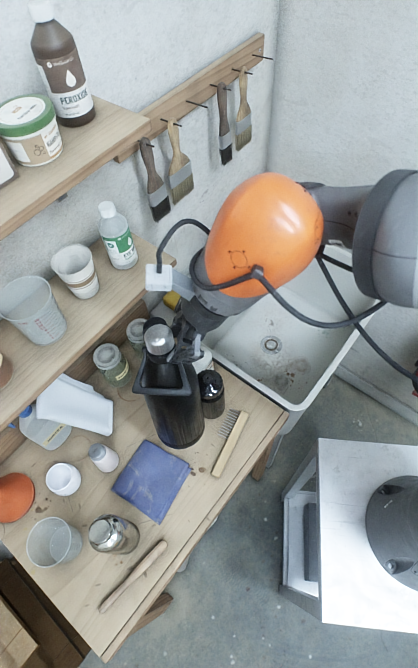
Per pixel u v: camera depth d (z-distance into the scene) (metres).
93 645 0.807
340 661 1.430
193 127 0.948
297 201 0.403
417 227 0.340
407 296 0.375
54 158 0.538
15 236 0.718
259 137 1.214
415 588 0.795
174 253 1.182
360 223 0.381
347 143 1.101
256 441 1.011
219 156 1.099
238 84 0.995
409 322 1.437
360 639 1.460
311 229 0.410
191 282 0.563
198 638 1.493
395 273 0.363
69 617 0.835
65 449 1.029
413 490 0.772
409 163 1.027
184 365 0.730
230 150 1.003
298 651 1.454
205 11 0.785
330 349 1.481
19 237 0.726
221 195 1.219
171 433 0.827
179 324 0.692
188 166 0.914
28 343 0.755
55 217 0.767
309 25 0.943
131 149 0.803
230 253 0.449
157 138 0.873
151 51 0.737
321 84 1.029
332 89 1.020
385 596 0.803
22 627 0.913
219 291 0.504
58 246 0.812
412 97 0.911
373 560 0.838
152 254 0.854
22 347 0.751
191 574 1.607
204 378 0.897
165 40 0.748
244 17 0.882
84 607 0.843
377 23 0.850
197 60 0.841
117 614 0.834
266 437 1.013
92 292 0.794
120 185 0.860
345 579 0.824
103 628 0.822
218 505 0.936
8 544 0.917
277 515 1.704
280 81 1.097
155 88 0.792
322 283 1.475
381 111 0.980
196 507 0.937
